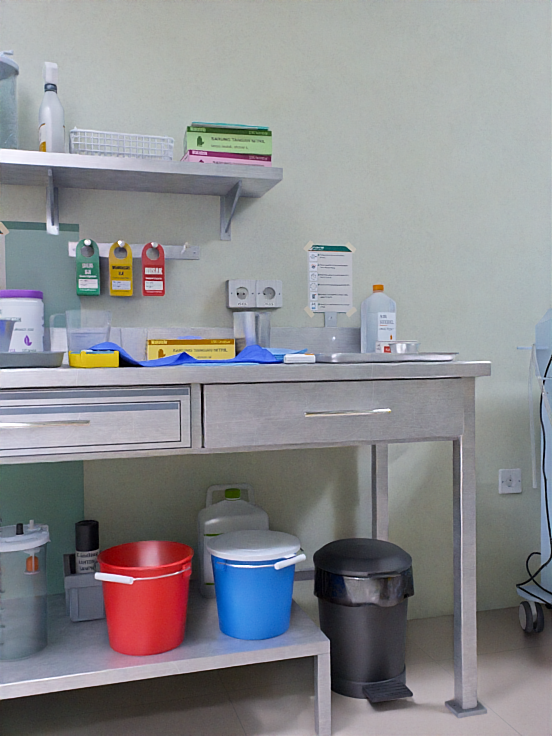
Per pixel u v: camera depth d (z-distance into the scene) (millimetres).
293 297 2148
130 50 1998
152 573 1506
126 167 1770
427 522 2292
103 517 2006
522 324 2375
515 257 2361
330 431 1564
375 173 2214
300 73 2139
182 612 1575
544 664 1957
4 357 1431
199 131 1901
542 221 2387
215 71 2067
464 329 2314
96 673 1457
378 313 2062
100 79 1977
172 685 1854
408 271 2253
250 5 2091
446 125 2279
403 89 2234
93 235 1981
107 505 2008
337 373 1553
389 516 2254
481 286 2328
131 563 1689
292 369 1524
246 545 1653
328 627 1812
